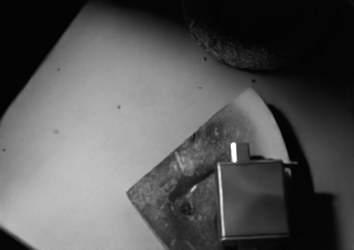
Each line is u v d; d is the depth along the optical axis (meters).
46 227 0.561
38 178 0.572
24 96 0.590
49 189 0.569
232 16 0.603
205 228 0.531
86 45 0.600
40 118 0.585
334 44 0.593
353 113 0.549
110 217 0.561
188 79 0.589
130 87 0.589
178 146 0.575
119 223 0.560
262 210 0.502
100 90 0.589
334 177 0.564
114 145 0.577
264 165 0.510
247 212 0.502
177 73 0.591
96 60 0.597
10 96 1.332
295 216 0.557
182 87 0.588
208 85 0.587
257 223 0.500
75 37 0.603
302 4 0.603
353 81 0.555
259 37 0.597
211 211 0.534
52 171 0.573
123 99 0.587
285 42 0.575
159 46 0.598
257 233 0.498
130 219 0.560
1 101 1.330
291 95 0.583
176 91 0.587
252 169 0.509
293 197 0.561
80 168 0.573
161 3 0.608
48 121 0.584
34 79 0.594
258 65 0.576
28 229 0.561
